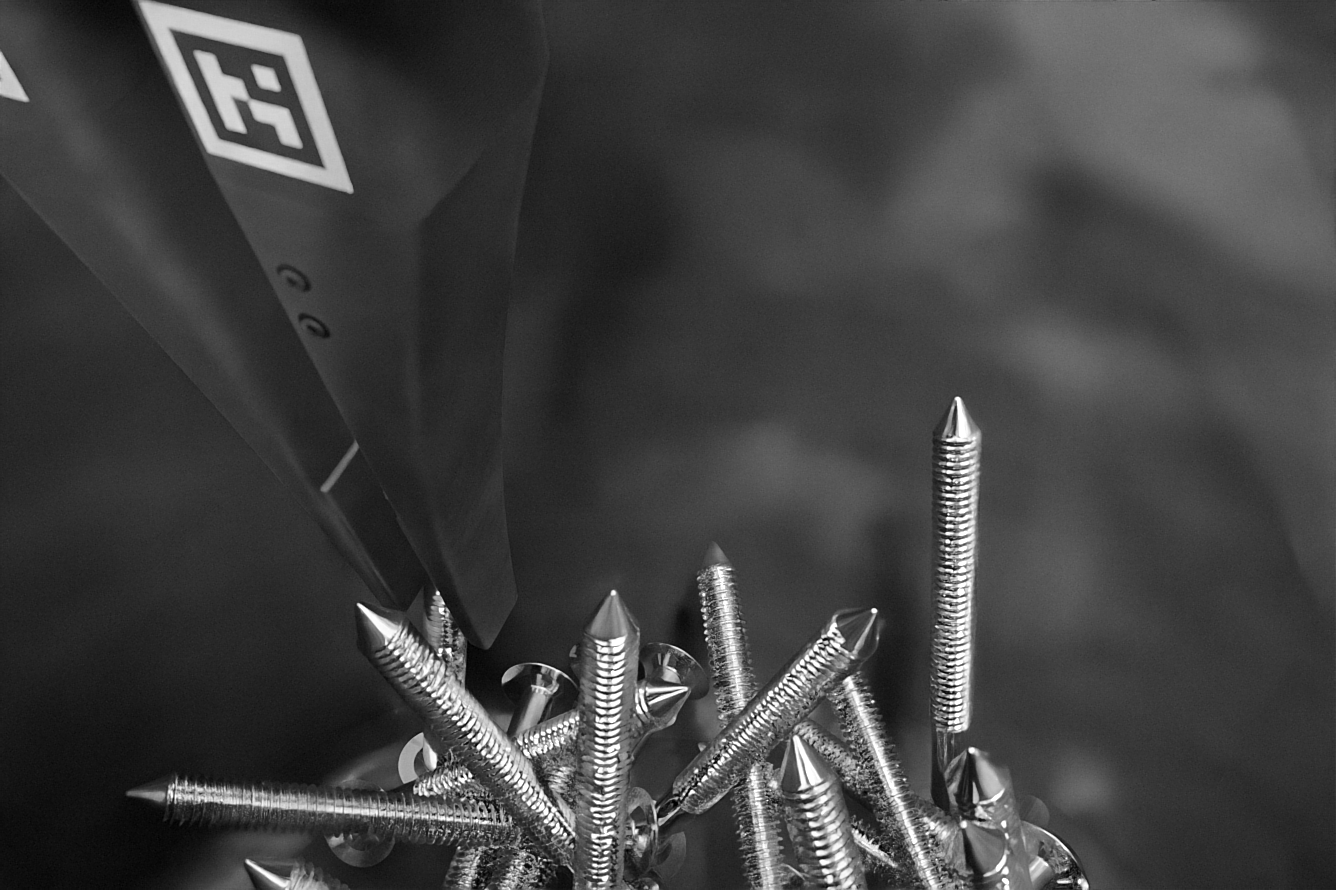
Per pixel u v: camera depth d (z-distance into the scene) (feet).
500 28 0.315
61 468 0.580
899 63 0.613
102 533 0.607
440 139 0.304
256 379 0.459
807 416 0.719
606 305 0.696
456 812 0.623
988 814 0.456
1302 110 0.521
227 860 0.713
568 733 0.592
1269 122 0.533
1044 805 0.734
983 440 0.681
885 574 0.748
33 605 0.583
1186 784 0.646
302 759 0.751
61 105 0.336
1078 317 0.623
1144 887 0.682
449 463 0.465
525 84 0.338
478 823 0.625
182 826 0.693
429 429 0.424
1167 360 0.600
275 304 0.454
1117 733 0.680
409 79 0.283
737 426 0.731
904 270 0.660
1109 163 0.586
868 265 0.666
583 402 0.724
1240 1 0.525
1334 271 0.528
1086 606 0.675
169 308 0.418
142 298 0.421
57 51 0.325
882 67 0.617
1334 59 0.505
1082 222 0.604
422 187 0.305
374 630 0.515
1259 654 0.595
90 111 0.342
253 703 0.711
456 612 0.589
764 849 0.635
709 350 0.710
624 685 0.519
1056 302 0.627
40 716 0.597
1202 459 0.600
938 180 0.632
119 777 0.648
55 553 0.588
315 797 0.588
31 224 0.538
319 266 0.344
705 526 0.767
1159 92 0.560
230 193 0.331
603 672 0.512
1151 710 0.658
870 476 0.723
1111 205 0.593
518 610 0.786
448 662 0.671
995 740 0.748
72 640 0.606
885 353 0.686
